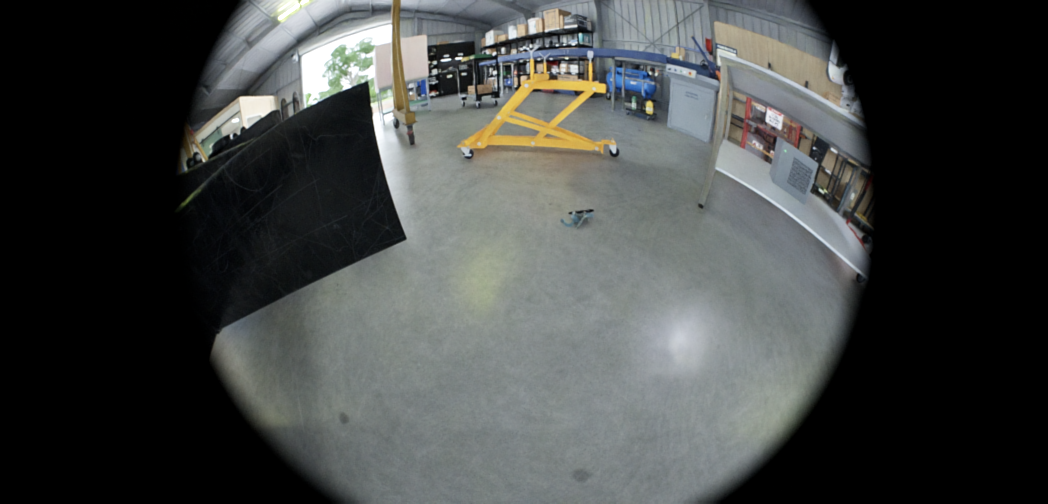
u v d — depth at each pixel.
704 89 1.749
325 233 0.137
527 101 3.795
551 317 0.531
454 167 1.345
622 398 0.317
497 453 0.225
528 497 0.121
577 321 0.515
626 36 3.860
